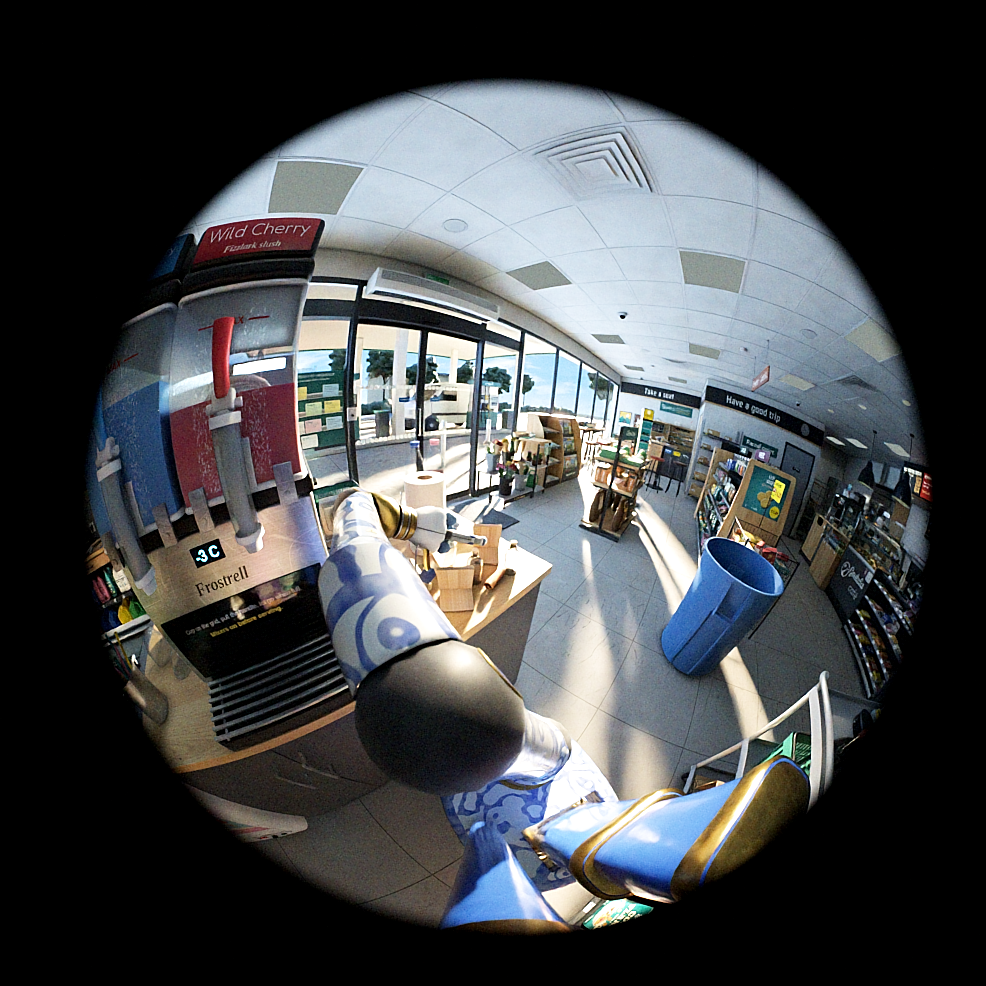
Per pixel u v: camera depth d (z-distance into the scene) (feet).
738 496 5.214
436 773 0.177
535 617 5.207
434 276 5.659
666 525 10.406
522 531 8.887
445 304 6.077
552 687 3.580
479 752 0.213
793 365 4.033
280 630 0.868
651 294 5.378
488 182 1.748
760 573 3.165
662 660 3.911
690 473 15.487
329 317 4.357
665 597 5.806
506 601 1.825
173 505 0.294
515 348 10.335
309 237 0.305
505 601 1.824
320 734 0.754
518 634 2.501
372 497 1.104
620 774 1.887
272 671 0.786
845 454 6.289
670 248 2.675
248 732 0.360
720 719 2.206
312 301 3.615
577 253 4.247
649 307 6.388
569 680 3.711
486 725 0.241
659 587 6.227
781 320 2.468
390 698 0.241
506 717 0.268
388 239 3.370
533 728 0.407
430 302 5.813
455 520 1.476
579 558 7.536
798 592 4.875
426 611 0.412
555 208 2.487
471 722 0.234
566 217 2.754
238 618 0.643
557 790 0.856
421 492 1.984
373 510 0.907
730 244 1.392
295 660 0.861
